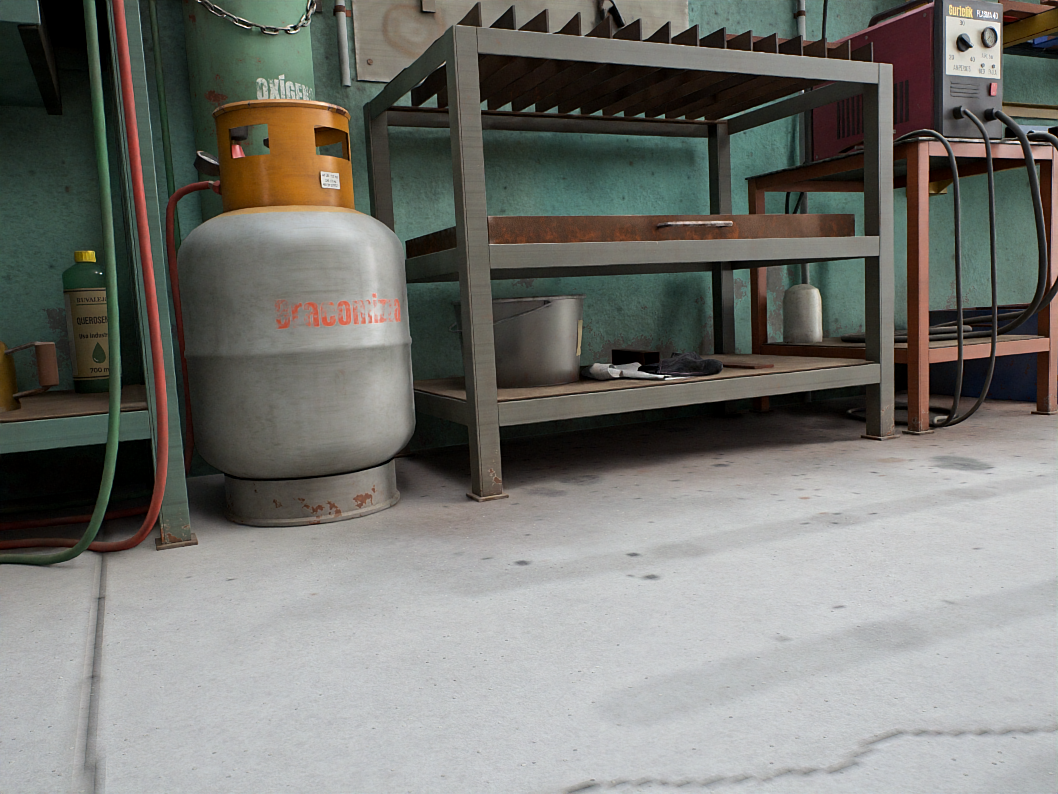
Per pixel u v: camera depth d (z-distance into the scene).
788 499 1.344
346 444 1.316
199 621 0.938
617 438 2.021
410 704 0.714
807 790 0.561
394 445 1.394
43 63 1.288
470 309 1.411
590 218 1.540
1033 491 1.313
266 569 1.118
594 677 0.746
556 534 1.213
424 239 1.766
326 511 1.349
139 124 1.192
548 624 0.875
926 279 1.830
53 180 1.661
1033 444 1.682
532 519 1.304
